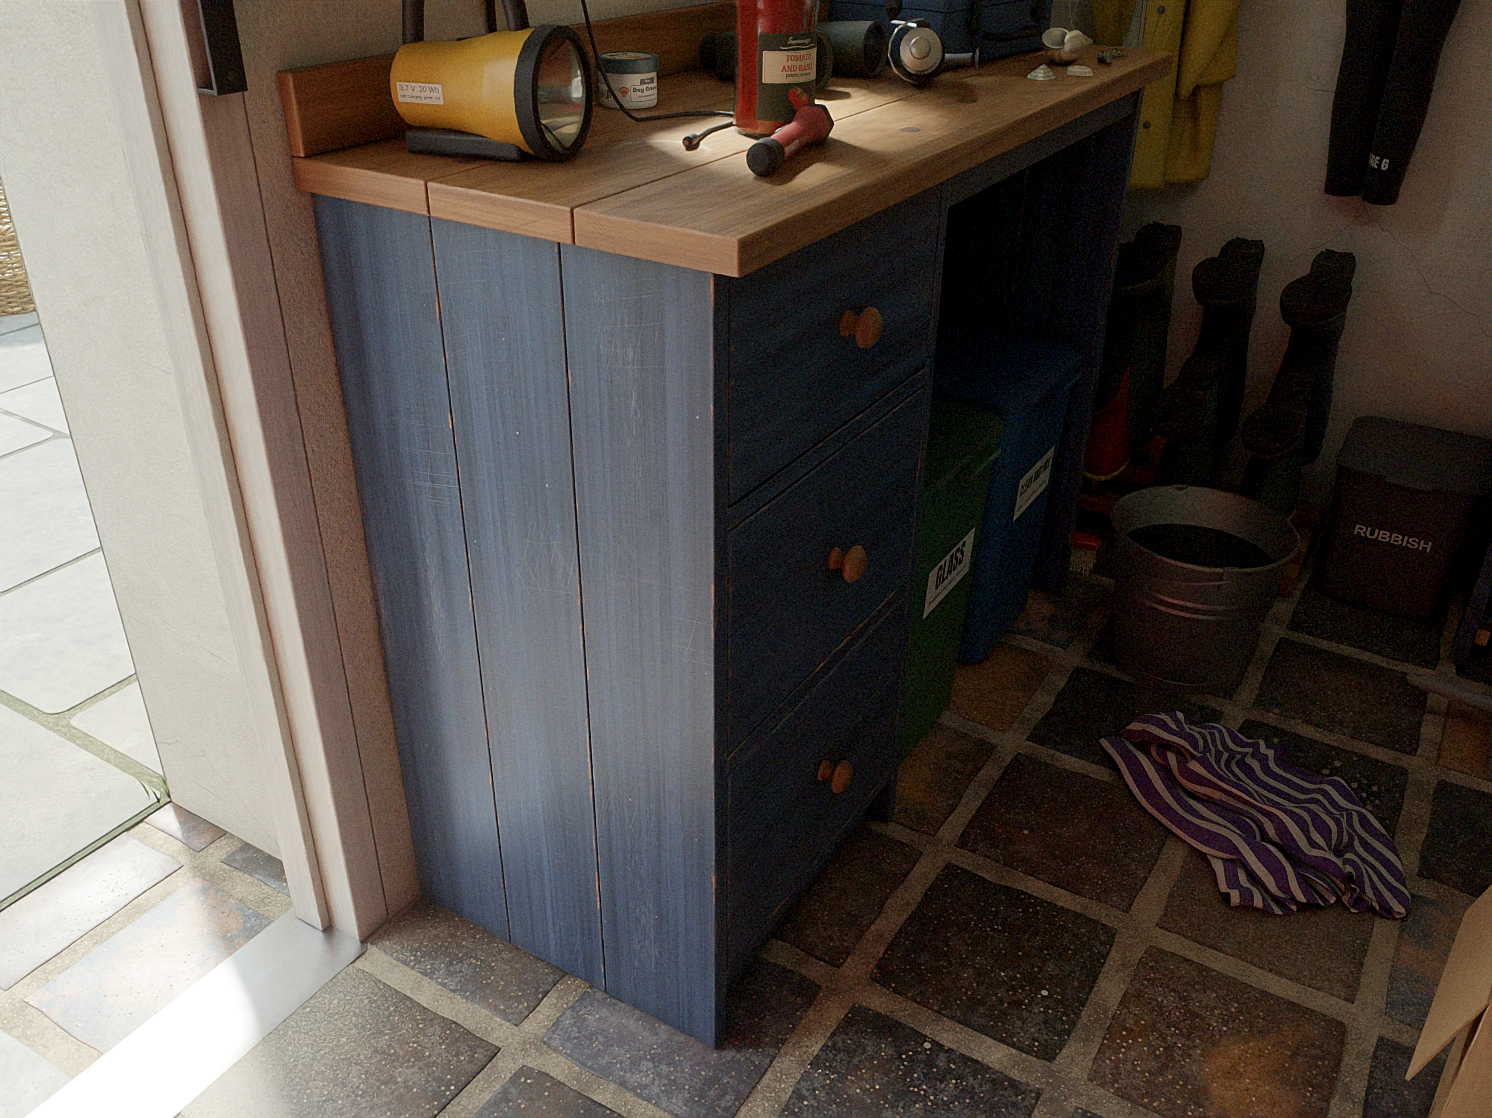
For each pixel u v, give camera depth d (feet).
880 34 4.951
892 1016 4.573
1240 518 6.512
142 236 3.603
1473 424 7.215
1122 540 6.162
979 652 6.486
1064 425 6.677
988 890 5.123
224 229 3.481
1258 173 7.249
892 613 4.787
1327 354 7.113
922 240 4.087
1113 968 4.787
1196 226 7.547
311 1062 4.350
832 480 3.981
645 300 3.198
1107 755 5.899
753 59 3.826
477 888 4.785
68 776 5.616
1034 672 6.481
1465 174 6.726
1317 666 6.574
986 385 5.814
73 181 3.990
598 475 3.542
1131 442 7.844
